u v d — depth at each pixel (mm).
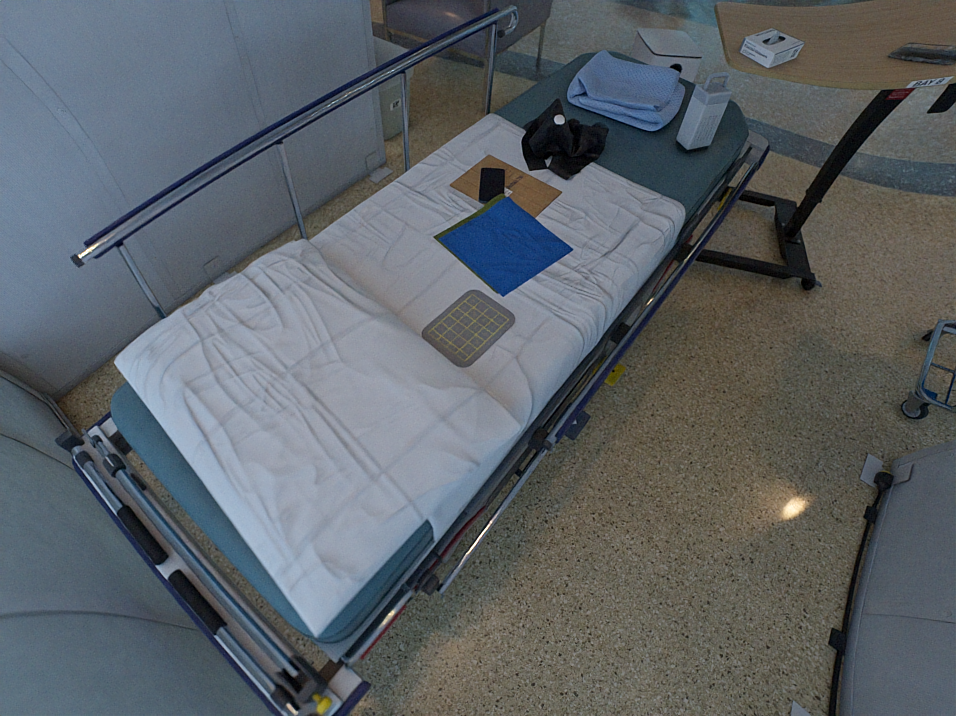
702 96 1288
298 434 754
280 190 2096
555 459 1677
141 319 1878
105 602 808
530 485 1626
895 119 2959
